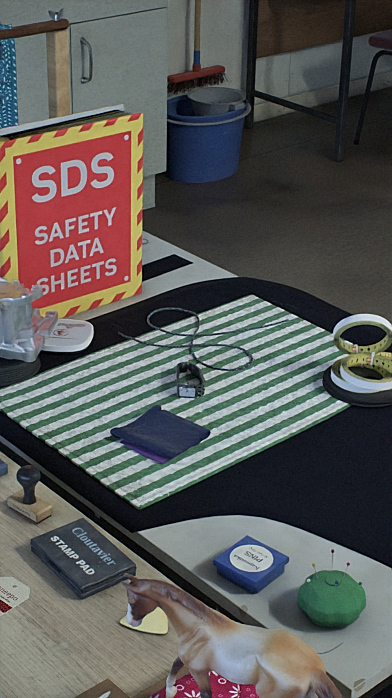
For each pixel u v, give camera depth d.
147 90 4.124
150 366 1.808
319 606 1.299
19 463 1.663
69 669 1.195
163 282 2.077
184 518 1.484
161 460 1.583
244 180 4.689
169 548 1.432
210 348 1.861
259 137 5.148
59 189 1.845
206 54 5.008
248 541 1.412
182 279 2.089
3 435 1.639
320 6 5.255
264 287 2.066
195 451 1.608
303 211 4.421
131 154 1.904
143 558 1.491
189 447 1.608
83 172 1.860
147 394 1.736
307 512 1.500
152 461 1.585
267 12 5.059
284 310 1.982
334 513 1.500
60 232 1.878
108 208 1.919
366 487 1.551
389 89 5.819
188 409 1.702
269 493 1.534
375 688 1.294
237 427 1.663
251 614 1.333
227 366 1.813
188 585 1.431
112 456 1.593
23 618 1.259
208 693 1.074
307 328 1.927
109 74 3.991
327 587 1.309
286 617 1.330
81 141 1.835
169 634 1.243
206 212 4.392
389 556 1.427
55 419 1.671
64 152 1.824
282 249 4.115
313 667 1.009
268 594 1.363
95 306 1.983
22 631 1.242
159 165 4.287
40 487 1.466
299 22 5.206
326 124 5.323
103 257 1.952
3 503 1.436
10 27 2.118
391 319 3.670
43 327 1.788
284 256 4.064
